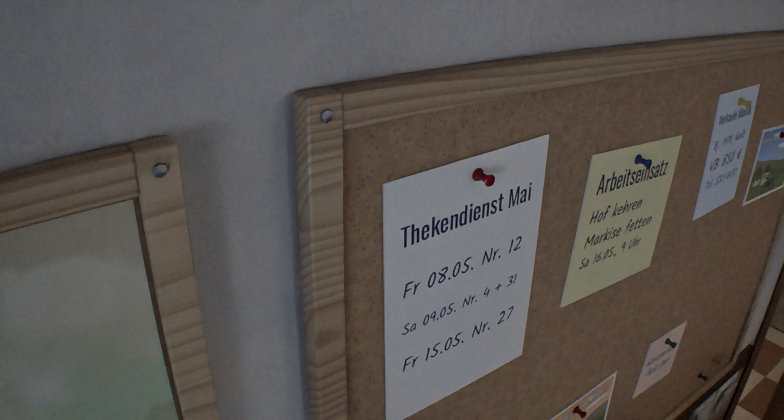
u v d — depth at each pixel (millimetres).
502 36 413
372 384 453
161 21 280
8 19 236
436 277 446
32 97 256
